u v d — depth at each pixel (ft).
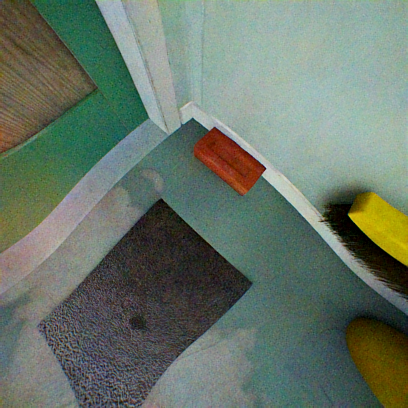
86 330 1.090
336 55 0.451
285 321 1.188
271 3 0.477
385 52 0.401
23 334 1.096
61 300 1.155
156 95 1.007
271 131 1.002
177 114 1.376
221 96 1.084
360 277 1.271
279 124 0.899
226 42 0.681
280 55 0.562
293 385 1.072
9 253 1.216
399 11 0.369
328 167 0.823
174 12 0.669
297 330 1.166
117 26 0.659
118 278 1.220
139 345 1.084
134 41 0.649
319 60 0.485
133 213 1.378
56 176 1.105
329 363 1.116
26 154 0.833
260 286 1.269
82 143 1.121
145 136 1.538
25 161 0.854
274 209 1.429
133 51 0.725
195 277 1.255
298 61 0.532
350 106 0.513
